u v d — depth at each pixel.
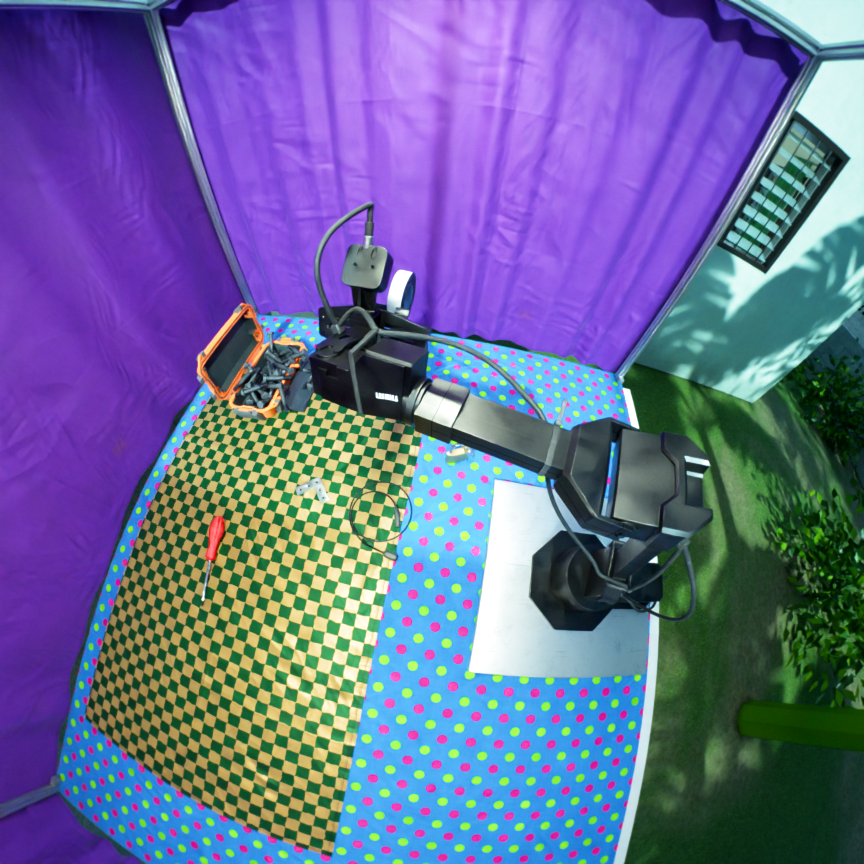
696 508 0.169
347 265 0.279
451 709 0.410
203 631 0.437
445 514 0.601
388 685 0.429
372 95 0.358
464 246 0.641
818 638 0.746
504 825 0.280
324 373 0.265
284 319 0.897
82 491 0.411
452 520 0.595
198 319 0.676
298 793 0.298
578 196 0.468
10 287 0.192
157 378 0.594
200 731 0.330
